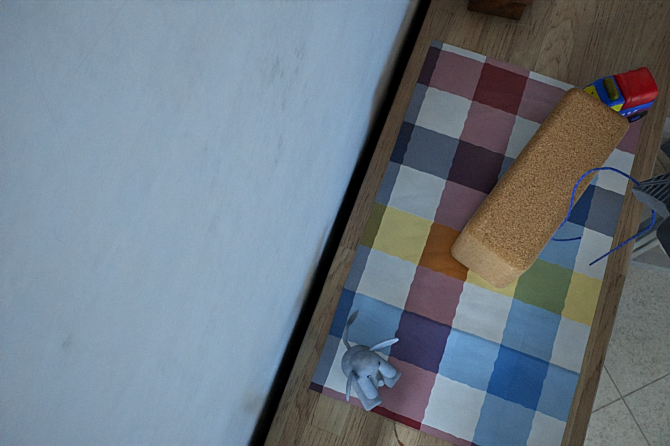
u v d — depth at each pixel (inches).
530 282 33.94
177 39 8.40
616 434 62.81
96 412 10.17
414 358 32.92
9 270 6.47
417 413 32.20
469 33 37.95
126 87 7.52
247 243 16.42
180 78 8.91
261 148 14.51
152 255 10.20
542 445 31.79
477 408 32.24
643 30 37.97
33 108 5.95
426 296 33.74
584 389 32.55
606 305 33.67
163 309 11.66
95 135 7.21
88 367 9.25
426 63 37.40
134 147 8.26
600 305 33.67
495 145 36.00
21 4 5.32
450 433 31.94
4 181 5.90
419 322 33.26
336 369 32.80
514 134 36.15
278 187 17.76
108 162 7.72
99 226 8.07
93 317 8.83
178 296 12.27
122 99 7.52
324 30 16.62
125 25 7.02
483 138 36.10
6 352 6.95
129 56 7.34
